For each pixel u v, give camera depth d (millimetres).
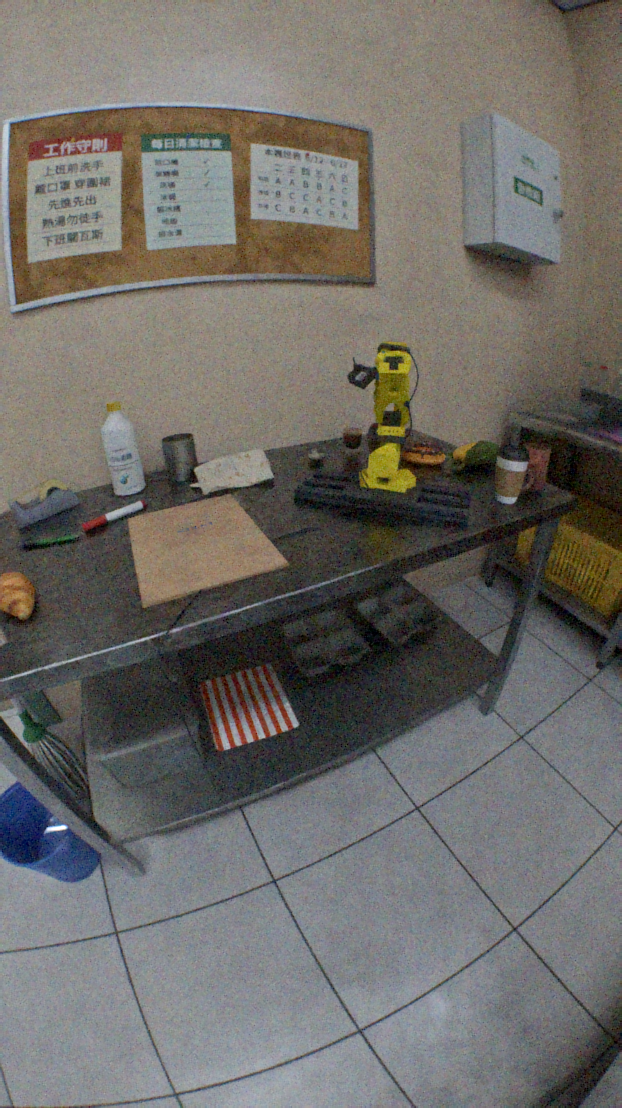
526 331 1317
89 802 920
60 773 879
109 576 562
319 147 713
